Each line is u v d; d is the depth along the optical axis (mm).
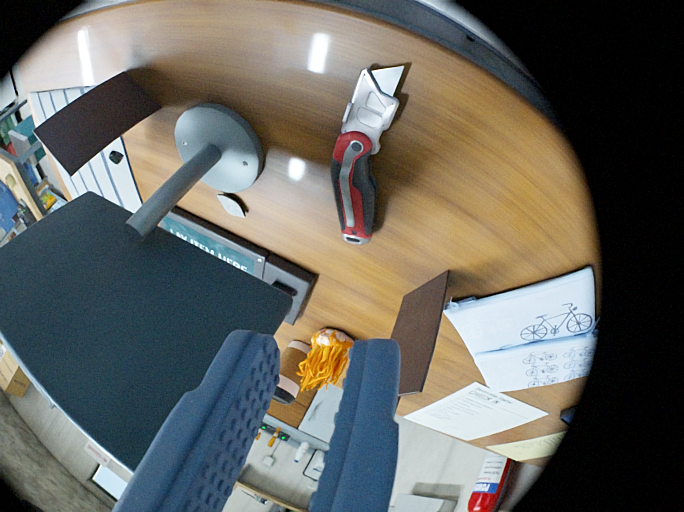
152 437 141
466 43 567
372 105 162
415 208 221
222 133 247
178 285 225
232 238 376
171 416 56
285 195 286
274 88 198
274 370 76
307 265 355
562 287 159
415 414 552
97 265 217
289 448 2554
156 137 303
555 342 197
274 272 371
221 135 249
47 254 210
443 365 366
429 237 234
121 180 410
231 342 72
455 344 319
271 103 211
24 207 1408
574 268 149
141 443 136
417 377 201
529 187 142
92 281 205
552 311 183
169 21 172
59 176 537
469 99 129
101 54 223
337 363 443
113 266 221
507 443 459
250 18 153
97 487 2121
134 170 377
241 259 393
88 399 144
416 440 1591
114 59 225
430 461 1281
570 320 173
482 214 186
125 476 2207
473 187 175
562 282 159
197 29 173
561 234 143
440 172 184
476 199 180
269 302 235
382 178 217
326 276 353
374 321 373
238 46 177
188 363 181
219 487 50
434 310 233
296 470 2443
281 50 168
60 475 1859
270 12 144
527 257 181
